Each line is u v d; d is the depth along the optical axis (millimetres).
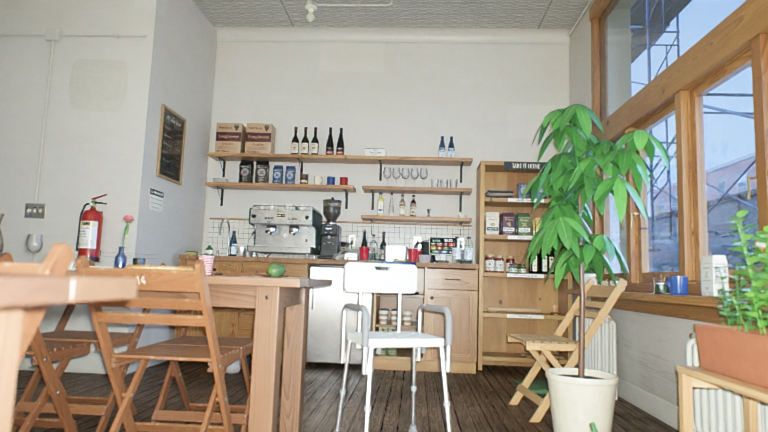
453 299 4542
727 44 2567
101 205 4132
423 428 2808
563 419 2670
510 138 5296
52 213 4147
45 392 2148
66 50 4295
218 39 5578
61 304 4062
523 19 5117
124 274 1877
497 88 5361
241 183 5152
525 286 5110
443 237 4931
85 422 2705
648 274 3512
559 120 2717
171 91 4600
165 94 4493
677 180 3049
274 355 2090
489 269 4874
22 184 4188
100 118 4213
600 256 2728
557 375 2689
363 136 5383
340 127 5407
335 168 5362
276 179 5218
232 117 5483
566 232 2359
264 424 2062
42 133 4208
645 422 3093
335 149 5384
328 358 4558
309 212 4768
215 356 2021
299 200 5346
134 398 3245
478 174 5097
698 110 2971
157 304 1928
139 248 4140
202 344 2447
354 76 5459
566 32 5322
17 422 2301
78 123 4219
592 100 4595
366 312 2320
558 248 3303
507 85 5358
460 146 5315
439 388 3863
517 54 5389
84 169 4173
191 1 4947
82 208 4030
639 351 3498
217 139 5258
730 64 2646
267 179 5236
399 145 5351
